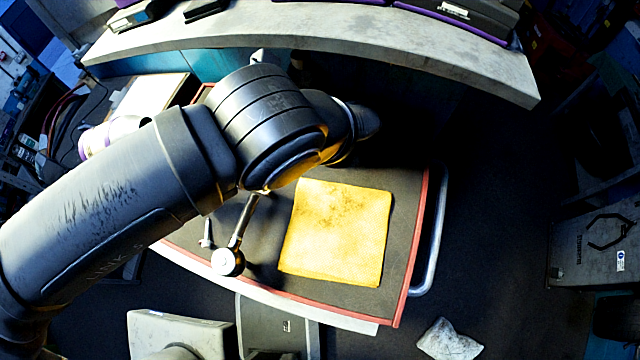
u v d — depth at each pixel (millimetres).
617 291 762
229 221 451
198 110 103
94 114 585
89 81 807
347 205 441
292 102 112
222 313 1186
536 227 1233
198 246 436
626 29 597
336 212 441
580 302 993
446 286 1176
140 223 79
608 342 655
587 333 887
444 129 1511
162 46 190
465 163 1418
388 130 501
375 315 380
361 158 482
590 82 945
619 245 573
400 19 162
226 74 571
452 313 1119
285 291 401
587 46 1108
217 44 182
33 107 909
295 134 109
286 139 108
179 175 84
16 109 899
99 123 562
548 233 1198
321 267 407
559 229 1106
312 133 116
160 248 455
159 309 1189
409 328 1114
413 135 495
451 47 148
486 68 140
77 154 528
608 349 623
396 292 391
